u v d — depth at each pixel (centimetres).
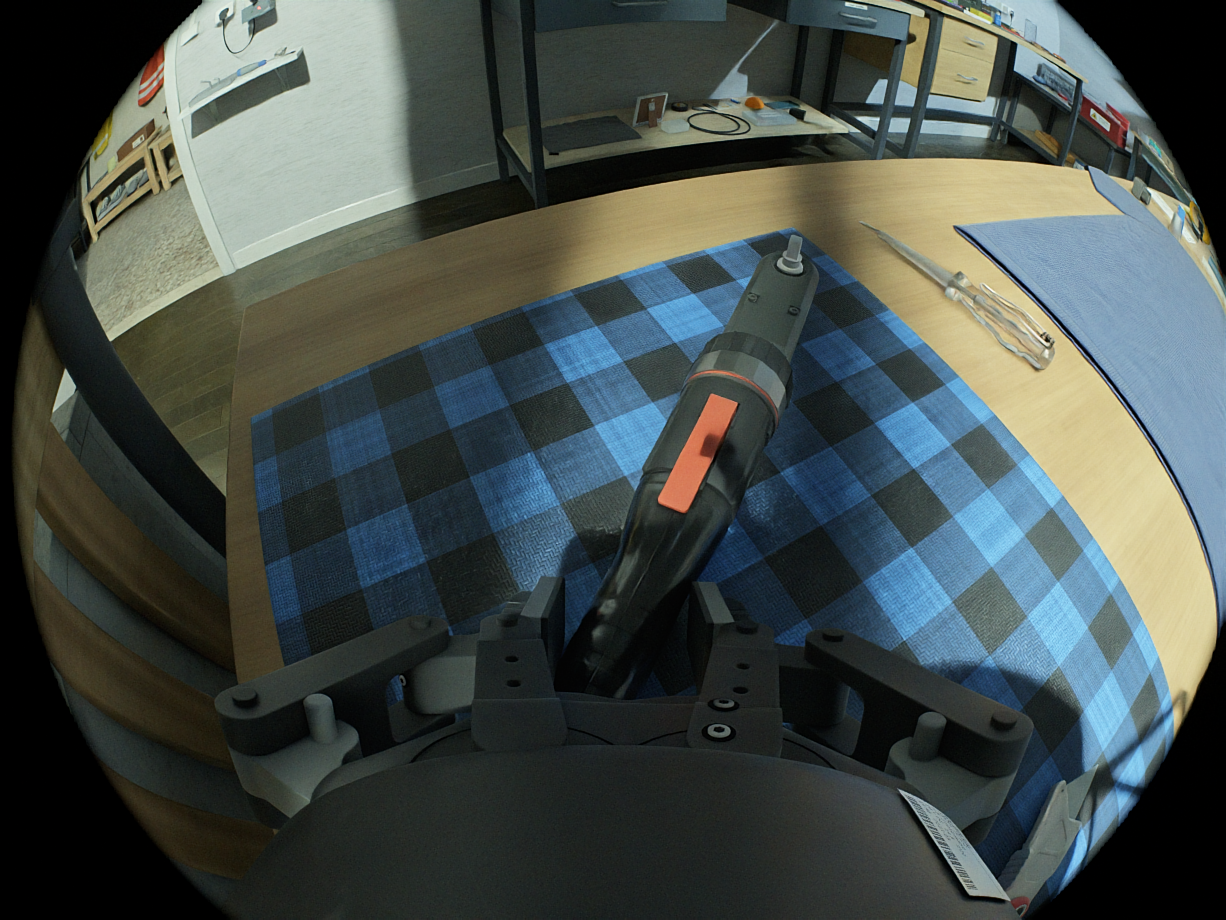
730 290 27.0
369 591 17.8
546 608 13.3
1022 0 159.5
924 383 23.6
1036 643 16.2
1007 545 18.7
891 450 21.4
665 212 31.7
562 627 15.9
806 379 23.6
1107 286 30.3
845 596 17.8
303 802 5.9
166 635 23.1
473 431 21.9
